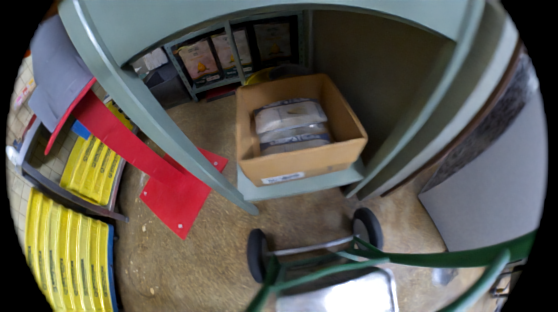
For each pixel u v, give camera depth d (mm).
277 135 520
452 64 99
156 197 713
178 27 76
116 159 675
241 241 588
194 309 419
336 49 535
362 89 450
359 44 377
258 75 807
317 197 655
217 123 958
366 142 502
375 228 385
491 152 169
